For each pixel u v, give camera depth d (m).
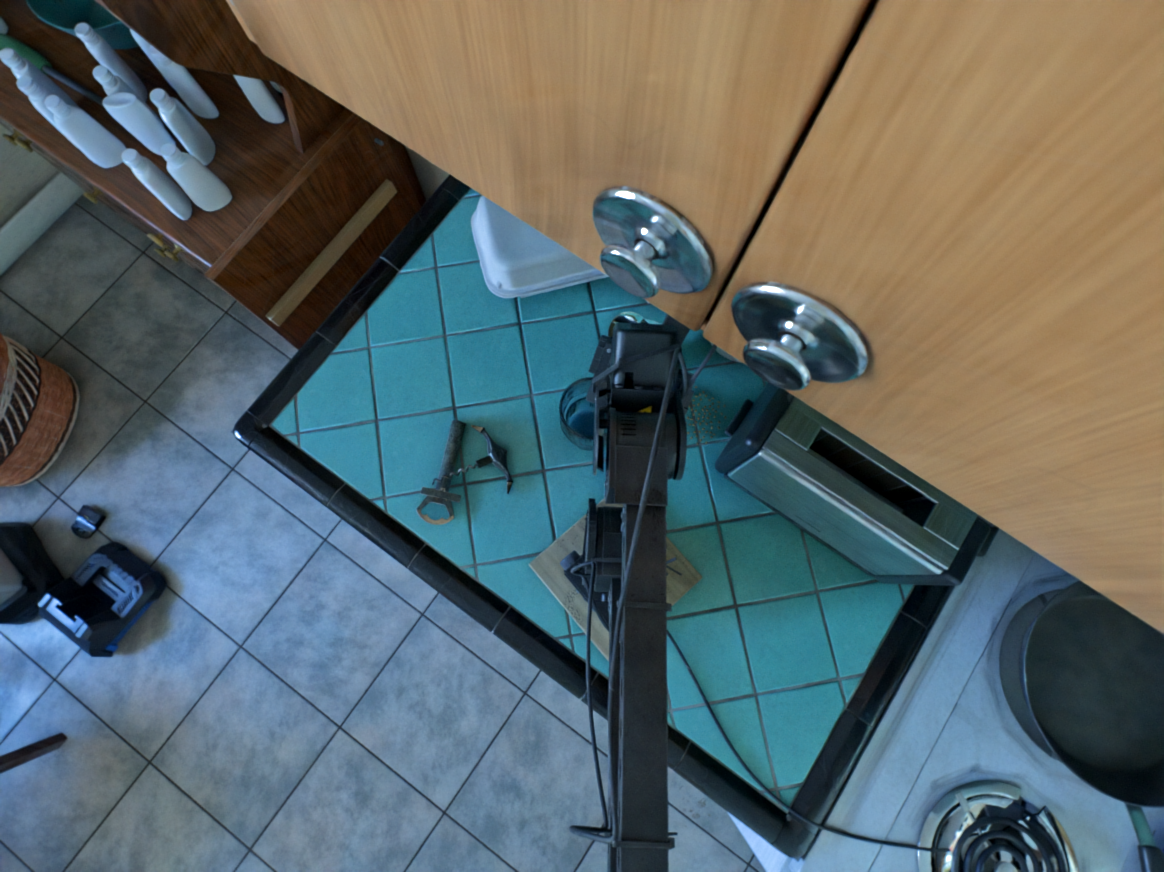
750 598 0.836
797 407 0.706
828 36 0.217
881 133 0.236
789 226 0.310
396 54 0.399
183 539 1.751
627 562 0.490
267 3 0.448
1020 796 0.789
